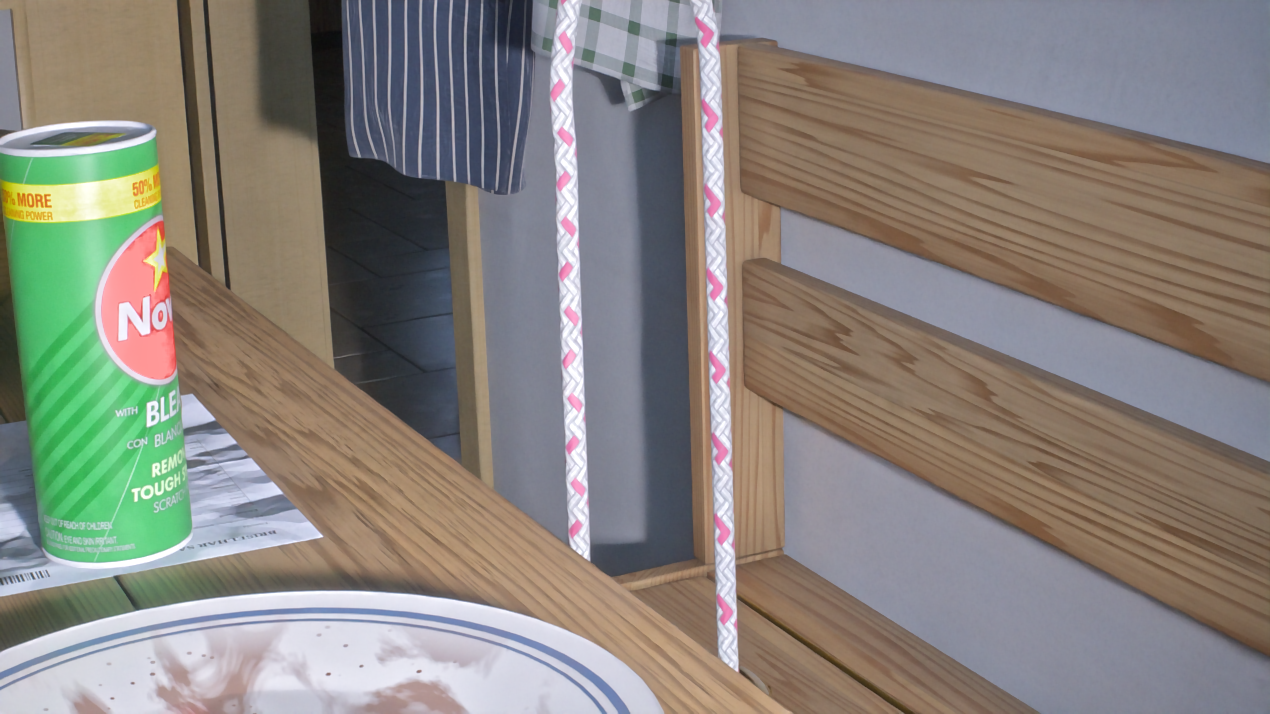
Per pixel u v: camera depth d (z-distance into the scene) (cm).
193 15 302.4
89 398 86.0
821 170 145.0
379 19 193.6
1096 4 123.1
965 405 133.6
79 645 75.7
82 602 84.7
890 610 155.1
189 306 129.5
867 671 144.3
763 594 157.9
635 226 183.8
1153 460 117.4
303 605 78.8
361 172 553.2
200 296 131.8
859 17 146.5
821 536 162.7
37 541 91.4
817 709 139.0
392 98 194.5
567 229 99.7
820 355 149.0
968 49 135.5
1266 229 106.2
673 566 162.7
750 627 152.2
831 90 142.2
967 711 137.8
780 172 150.1
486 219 214.7
